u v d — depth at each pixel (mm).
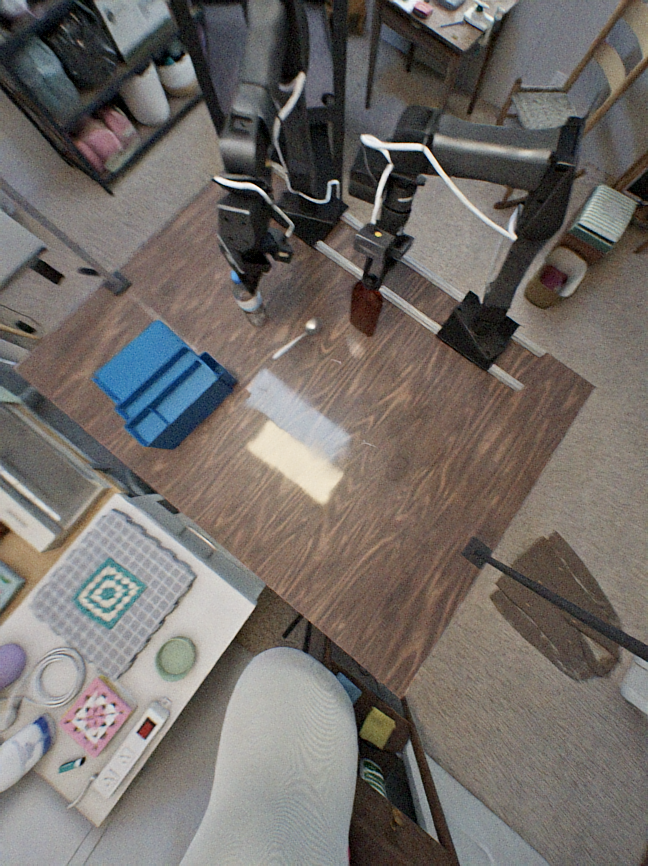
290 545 733
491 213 1911
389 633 705
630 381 1731
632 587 1530
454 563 739
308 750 549
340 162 1383
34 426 832
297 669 706
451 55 1520
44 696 675
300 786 483
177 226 880
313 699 651
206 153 1917
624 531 1576
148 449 762
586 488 1613
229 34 1230
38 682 680
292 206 864
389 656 697
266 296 850
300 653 766
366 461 776
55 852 592
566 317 1793
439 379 823
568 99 1593
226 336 824
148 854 668
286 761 511
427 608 718
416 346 839
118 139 1718
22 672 687
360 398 806
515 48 1796
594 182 1975
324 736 594
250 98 427
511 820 1332
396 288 869
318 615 707
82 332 812
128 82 1621
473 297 843
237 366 810
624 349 1768
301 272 868
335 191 1524
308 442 780
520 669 1444
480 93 2060
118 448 760
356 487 763
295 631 1439
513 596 1489
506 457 791
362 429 791
